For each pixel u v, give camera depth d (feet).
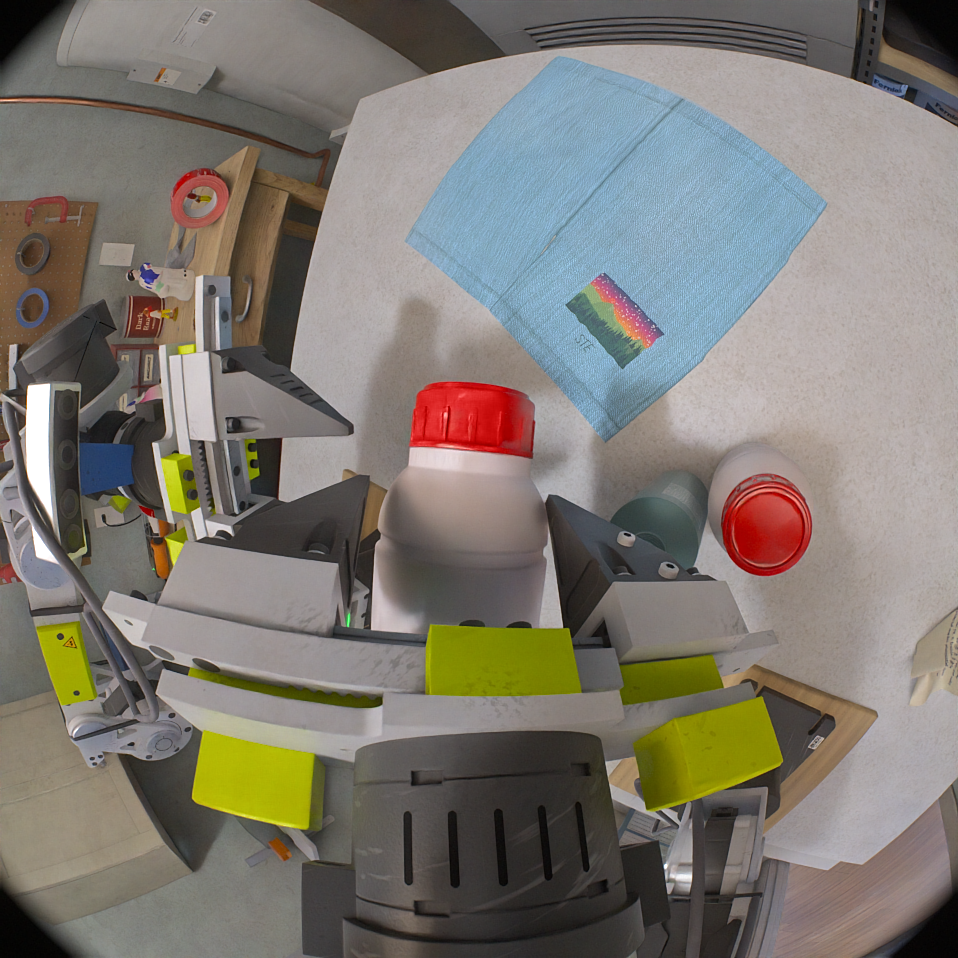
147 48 1.054
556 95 1.099
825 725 0.842
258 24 1.387
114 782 2.159
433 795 0.182
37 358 0.424
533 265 1.290
